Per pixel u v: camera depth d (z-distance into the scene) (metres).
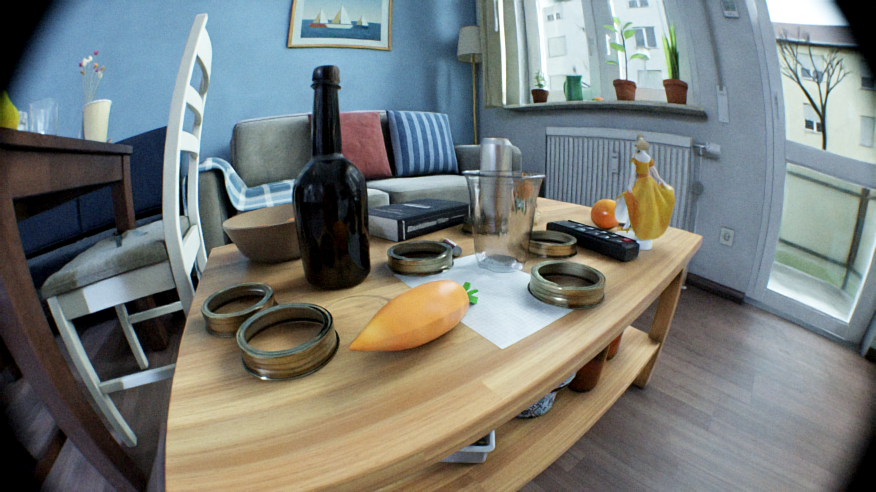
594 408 0.456
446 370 0.199
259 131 1.247
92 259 0.302
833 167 0.406
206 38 0.375
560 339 0.227
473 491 0.330
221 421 0.134
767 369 0.537
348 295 0.308
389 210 0.548
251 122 1.232
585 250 0.435
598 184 1.493
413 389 0.181
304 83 1.528
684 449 0.430
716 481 0.306
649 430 0.520
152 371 0.410
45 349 0.140
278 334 0.234
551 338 0.229
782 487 0.180
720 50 0.727
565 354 0.208
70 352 0.238
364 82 1.737
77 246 0.608
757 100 0.666
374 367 0.201
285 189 1.077
